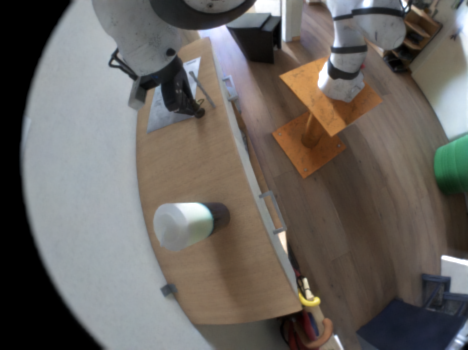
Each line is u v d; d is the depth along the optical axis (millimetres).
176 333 133
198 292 225
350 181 1138
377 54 1543
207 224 180
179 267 239
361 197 1104
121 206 209
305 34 1602
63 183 68
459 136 1047
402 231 1013
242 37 1137
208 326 231
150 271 202
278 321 637
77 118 113
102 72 177
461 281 461
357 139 1226
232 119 424
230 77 476
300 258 994
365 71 1440
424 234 985
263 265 248
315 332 475
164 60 140
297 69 603
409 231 1008
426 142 1225
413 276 873
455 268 618
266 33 1059
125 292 106
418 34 952
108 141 211
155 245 249
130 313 81
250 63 1451
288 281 243
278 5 1170
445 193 1059
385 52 1427
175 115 330
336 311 845
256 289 234
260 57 1379
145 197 277
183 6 57
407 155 1189
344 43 346
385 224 1040
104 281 77
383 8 180
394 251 970
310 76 592
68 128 89
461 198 1041
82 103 124
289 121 1266
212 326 243
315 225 1058
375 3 182
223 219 237
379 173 1150
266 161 1182
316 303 394
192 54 392
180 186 286
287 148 1194
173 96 189
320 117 541
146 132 321
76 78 90
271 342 402
